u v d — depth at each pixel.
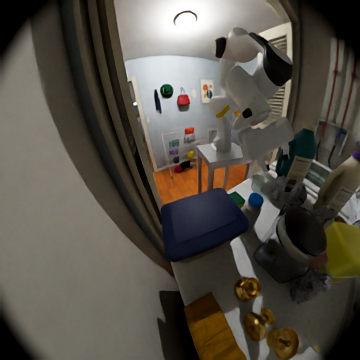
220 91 2.078
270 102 0.649
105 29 0.114
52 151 0.076
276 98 0.580
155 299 0.239
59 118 0.087
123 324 0.086
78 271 0.073
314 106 0.326
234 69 0.189
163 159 2.499
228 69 0.385
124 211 0.305
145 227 0.446
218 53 0.307
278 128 0.195
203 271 0.196
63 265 0.057
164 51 1.169
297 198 0.222
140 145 0.306
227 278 0.173
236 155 0.658
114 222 0.218
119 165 0.268
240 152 0.692
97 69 0.156
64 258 0.062
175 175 2.321
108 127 0.219
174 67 1.488
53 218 0.065
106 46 0.138
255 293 0.111
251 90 0.184
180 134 2.339
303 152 0.199
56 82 0.065
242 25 0.493
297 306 0.070
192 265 0.211
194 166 2.511
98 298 0.079
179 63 1.466
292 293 0.091
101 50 0.120
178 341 0.187
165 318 0.221
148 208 0.453
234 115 2.457
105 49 0.133
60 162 0.091
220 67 0.405
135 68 1.264
